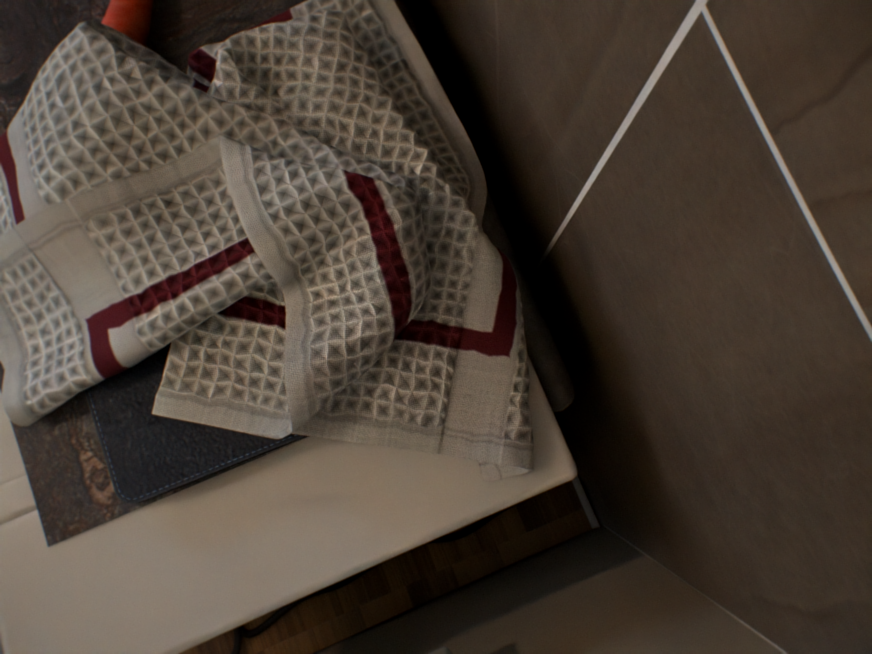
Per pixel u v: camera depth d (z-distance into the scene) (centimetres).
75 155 30.2
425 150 32.9
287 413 31.0
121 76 30.4
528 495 32.6
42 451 32.6
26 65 35.6
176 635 31.5
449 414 31.8
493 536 57.2
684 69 16.8
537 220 36.9
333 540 32.1
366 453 32.8
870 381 14.7
